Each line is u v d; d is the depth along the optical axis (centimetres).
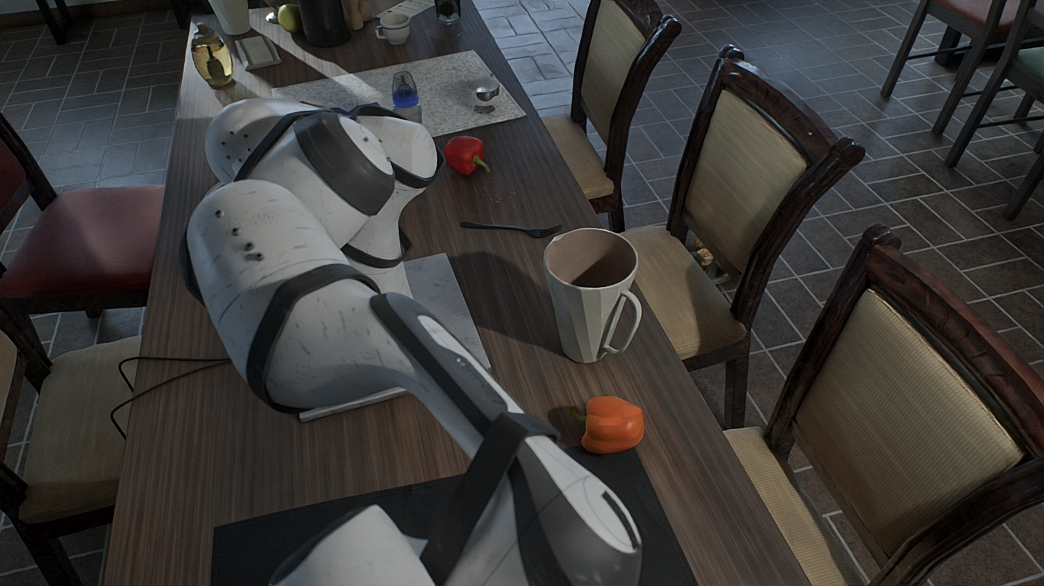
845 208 266.7
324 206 61.7
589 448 100.6
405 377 46.3
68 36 396.6
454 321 120.6
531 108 174.9
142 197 199.8
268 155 62.8
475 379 46.4
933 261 244.1
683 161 171.9
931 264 243.0
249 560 92.0
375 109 96.4
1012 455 90.6
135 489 100.0
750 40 372.6
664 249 178.2
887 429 108.0
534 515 40.2
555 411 108.1
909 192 273.0
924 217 261.7
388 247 104.3
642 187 279.5
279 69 193.5
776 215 143.3
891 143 298.2
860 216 263.0
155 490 99.8
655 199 273.6
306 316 48.6
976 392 96.8
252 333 49.3
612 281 111.8
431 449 103.7
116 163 301.1
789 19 390.5
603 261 111.4
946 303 100.0
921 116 313.3
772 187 145.2
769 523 94.1
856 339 113.3
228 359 116.8
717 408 201.3
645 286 168.8
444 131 167.2
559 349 117.2
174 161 161.3
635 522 94.5
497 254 135.1
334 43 202.4
